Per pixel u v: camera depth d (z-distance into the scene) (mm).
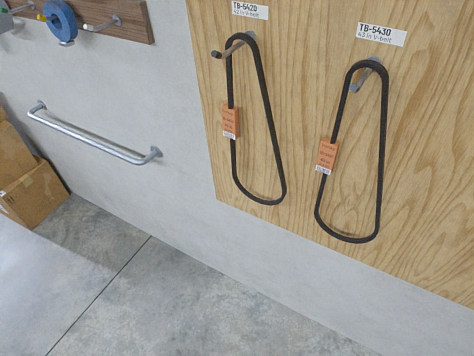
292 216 949
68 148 1553
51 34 993
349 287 1094
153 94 934
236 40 646
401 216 734
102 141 1308
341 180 756
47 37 1015
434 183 632
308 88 637
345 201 795
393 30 489
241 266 1429
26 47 1125
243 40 590
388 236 800
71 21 802
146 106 991
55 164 1821
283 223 997
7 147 1558
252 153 853
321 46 566
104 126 1215
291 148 769
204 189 1146
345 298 1157
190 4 642
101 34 873
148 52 828
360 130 640
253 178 922
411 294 945
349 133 658
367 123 622
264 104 666
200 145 984
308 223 932
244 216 1130
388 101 570
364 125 628
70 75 1097
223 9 613
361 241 799
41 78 1221
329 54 568
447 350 1049
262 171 881
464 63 468
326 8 518
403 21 473
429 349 1102
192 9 648
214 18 637
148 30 756
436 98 523
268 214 1006
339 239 836
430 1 438
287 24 570
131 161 1098
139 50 840
